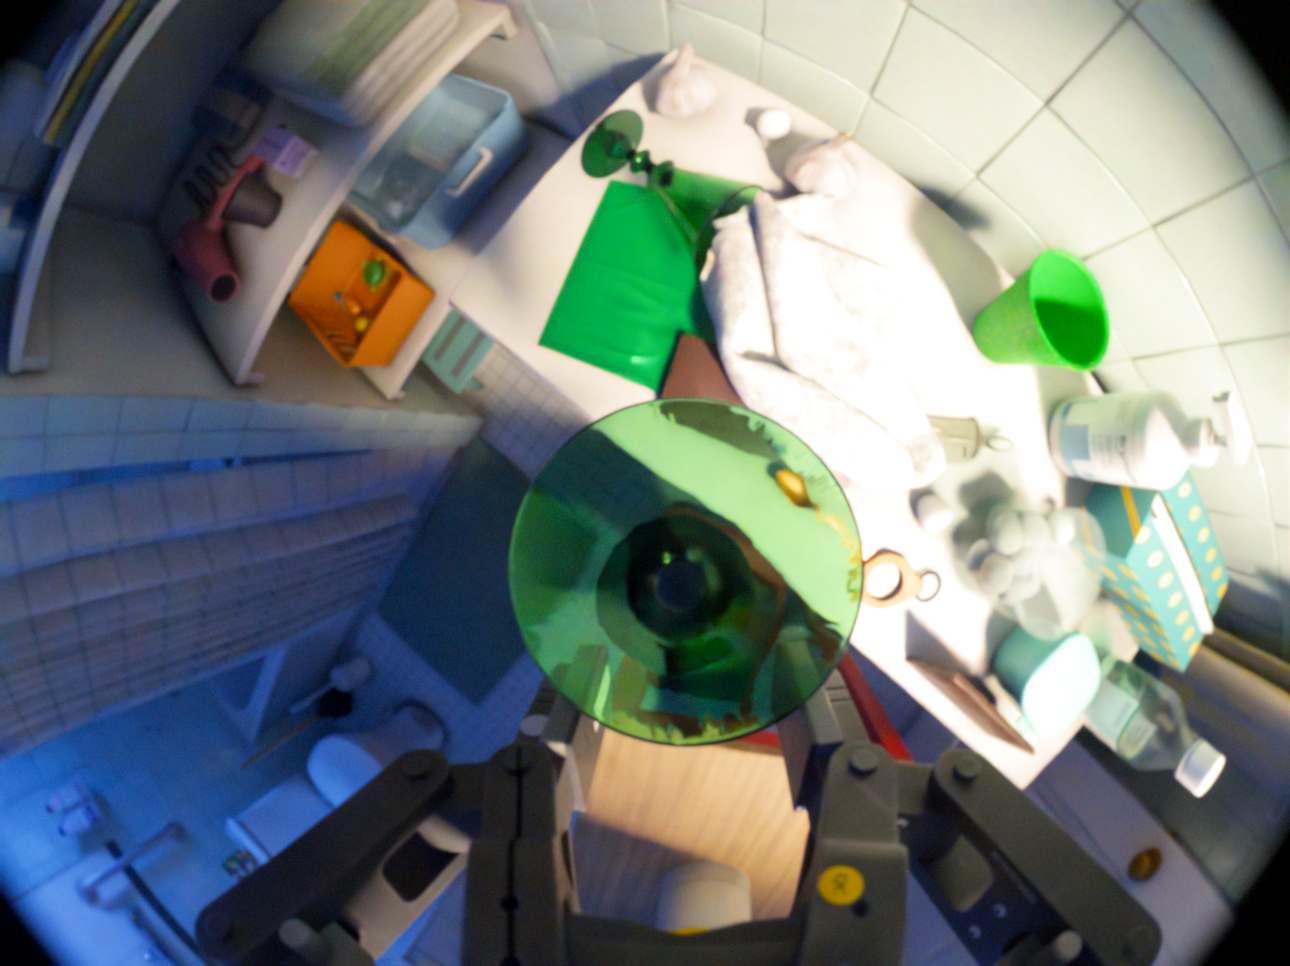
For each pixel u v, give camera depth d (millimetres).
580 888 367
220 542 580
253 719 1119
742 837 328
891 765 58
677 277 331
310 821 979
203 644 601
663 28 311
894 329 305
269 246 456
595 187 336
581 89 528
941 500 294
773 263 275
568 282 346
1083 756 467
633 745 337
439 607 1346
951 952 409
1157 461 161
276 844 814
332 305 852
